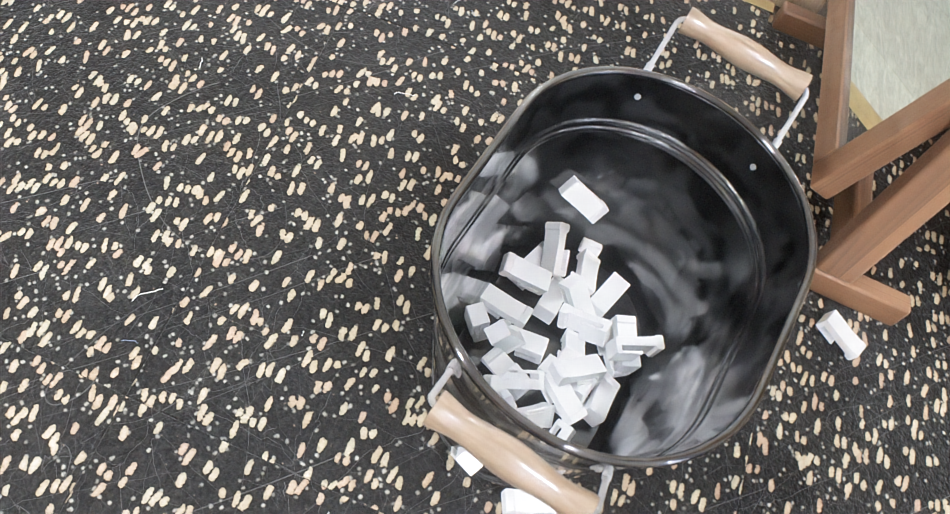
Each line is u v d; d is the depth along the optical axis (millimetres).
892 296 766
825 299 798
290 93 899
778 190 636
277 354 769
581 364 711
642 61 933
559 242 766
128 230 823
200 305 789
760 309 618
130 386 756
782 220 632
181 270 805
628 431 678
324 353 770
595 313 774
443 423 503
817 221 840
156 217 830
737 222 675
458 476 720
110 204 836
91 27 938
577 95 682
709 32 651
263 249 815
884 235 708
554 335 773
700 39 659
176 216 830
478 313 730
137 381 757
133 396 751
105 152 863
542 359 763
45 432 736
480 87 908
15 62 916
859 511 702
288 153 864
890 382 758
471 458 674
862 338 779
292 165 858
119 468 723
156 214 831
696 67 931
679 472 720
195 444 733
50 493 713
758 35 959
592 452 524
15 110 887
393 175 854
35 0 958
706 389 611
